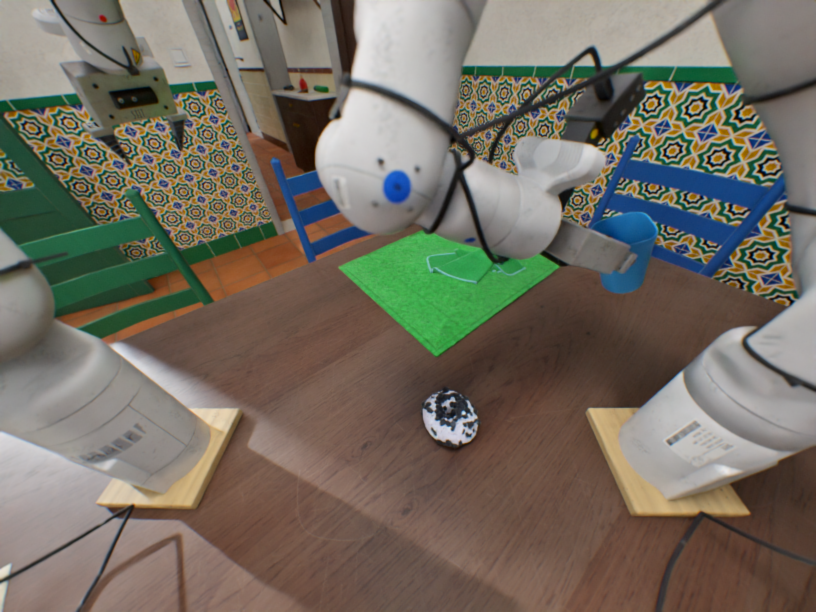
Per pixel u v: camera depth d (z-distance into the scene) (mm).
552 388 444
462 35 150
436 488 350
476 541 311
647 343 502
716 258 793
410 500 342
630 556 296
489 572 292
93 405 255
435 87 151
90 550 318
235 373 492
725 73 947
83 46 369
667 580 278
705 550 296
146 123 1627
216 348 536
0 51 1244
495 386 451
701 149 1076
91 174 1595
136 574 301
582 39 1212
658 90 1095
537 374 464
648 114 1149
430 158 163
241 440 404
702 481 276
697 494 321
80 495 360
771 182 979
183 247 2054
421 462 373
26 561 313
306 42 2702
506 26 1420
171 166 1789
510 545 307
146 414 301
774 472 346
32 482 373
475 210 203
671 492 311
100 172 1613
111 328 789
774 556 290
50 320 218
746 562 288
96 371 256
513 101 1551
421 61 143
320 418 424
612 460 352
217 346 540
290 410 436
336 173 155
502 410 421
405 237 815
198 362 513
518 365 479
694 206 1164
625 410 398
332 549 311
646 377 452
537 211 235
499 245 249
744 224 730
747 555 292
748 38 147
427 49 142
